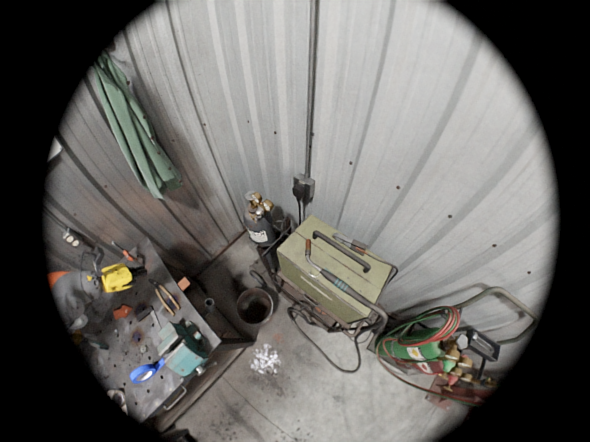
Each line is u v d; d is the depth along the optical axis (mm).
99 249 391
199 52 684
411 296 1054
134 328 578
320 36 429
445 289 776
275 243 1126
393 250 911
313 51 468
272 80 685
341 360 1234
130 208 841
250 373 1162
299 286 988
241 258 1763
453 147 434
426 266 814
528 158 271
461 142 409
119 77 416
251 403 1021
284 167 1022
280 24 471
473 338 564
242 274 1663
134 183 804
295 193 941
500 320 616
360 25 363
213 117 1008
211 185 1285
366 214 877
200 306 1264
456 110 351
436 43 288
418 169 546
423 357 695
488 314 675
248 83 754
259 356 1246
